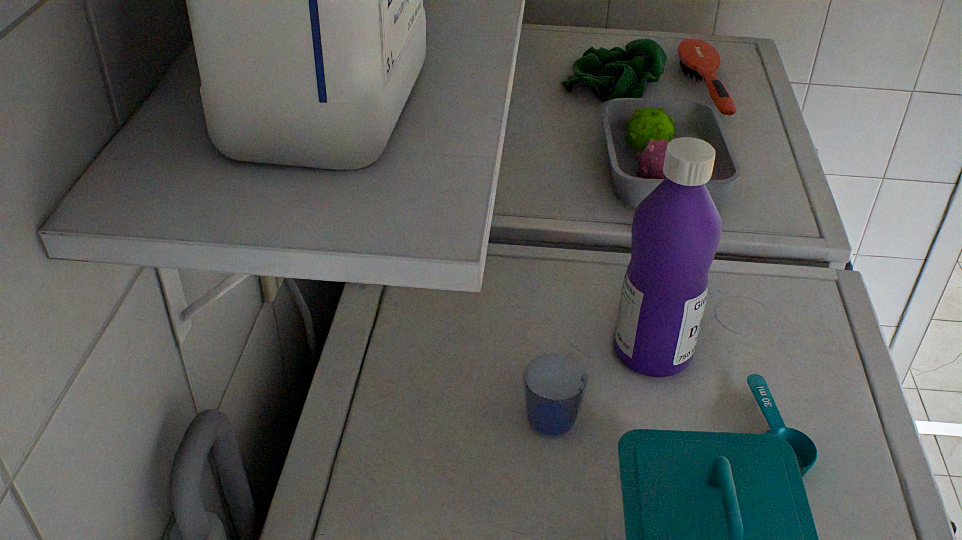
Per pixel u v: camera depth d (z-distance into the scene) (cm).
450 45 64.6
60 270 49.6
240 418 83.0
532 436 81.3
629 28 166.1
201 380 72.4
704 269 79.6
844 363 88.9
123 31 54.7
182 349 68.0
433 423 82.3
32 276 46.8
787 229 106.7
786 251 104.6
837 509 75.1
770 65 141.4
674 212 76.4
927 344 257.6
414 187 50.1
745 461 61.1
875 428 82.2
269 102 48.5
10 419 45.6
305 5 44.6
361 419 82.6
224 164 51.8
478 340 91.1
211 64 47.7
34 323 47.3
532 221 107.3
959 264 287.4
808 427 82.3
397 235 46.6
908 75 165.7
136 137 54.1
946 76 165.0
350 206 48.6
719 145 114.7
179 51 63.3
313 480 77.1
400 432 81.5
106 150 52.9
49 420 49.4
